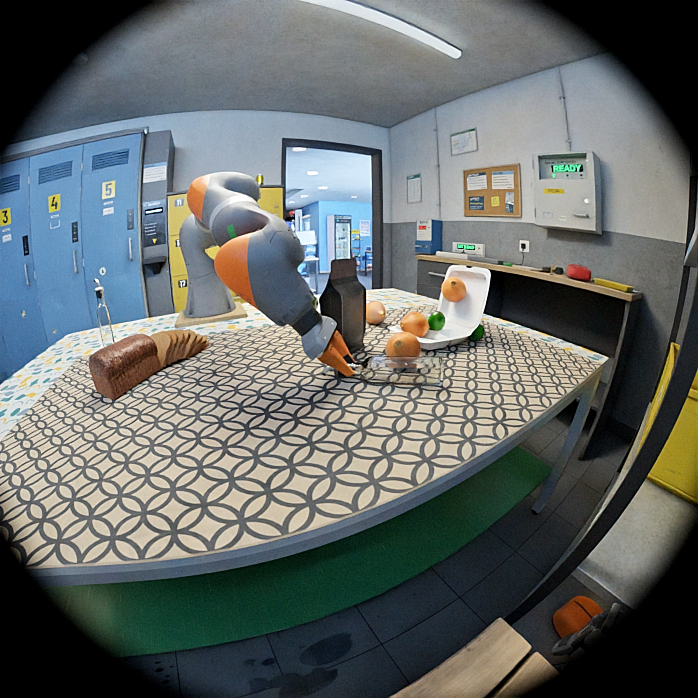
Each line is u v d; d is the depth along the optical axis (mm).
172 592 465
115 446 354
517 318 1935
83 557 163
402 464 368
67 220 1323
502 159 1725
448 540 683
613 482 802
